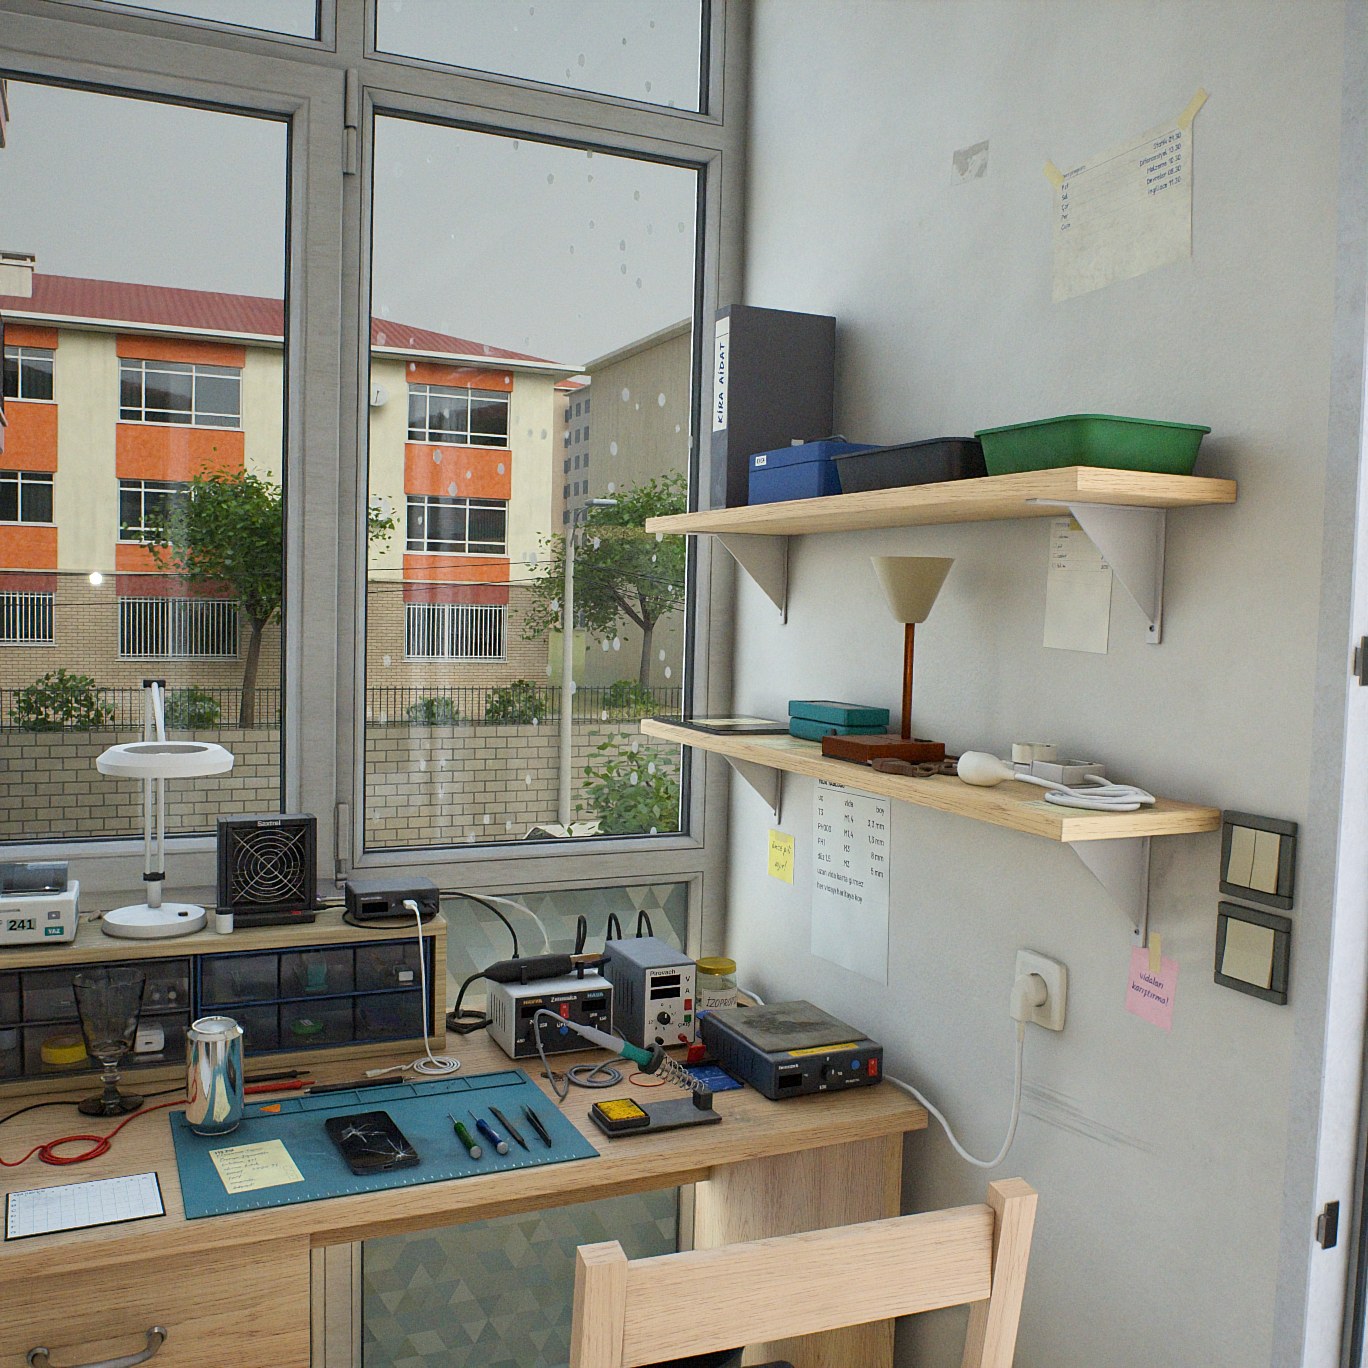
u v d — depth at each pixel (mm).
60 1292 1272
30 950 1624
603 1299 1027
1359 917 1174
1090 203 1438
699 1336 1069
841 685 1924
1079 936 1462
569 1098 1674
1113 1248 1411
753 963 2180
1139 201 1371
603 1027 1852
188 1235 1301
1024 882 1549
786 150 2067
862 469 1542
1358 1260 1194
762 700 2148
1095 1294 1436
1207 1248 1291
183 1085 1677
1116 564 1327
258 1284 1353
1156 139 1347
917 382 1745
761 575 2059
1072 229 1465
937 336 1703
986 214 1608
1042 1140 1518
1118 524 1324
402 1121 1578
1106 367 1420
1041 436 1250
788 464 1708
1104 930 1426
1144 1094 1371
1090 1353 1443
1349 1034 1179
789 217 2059
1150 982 1362
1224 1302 1270
